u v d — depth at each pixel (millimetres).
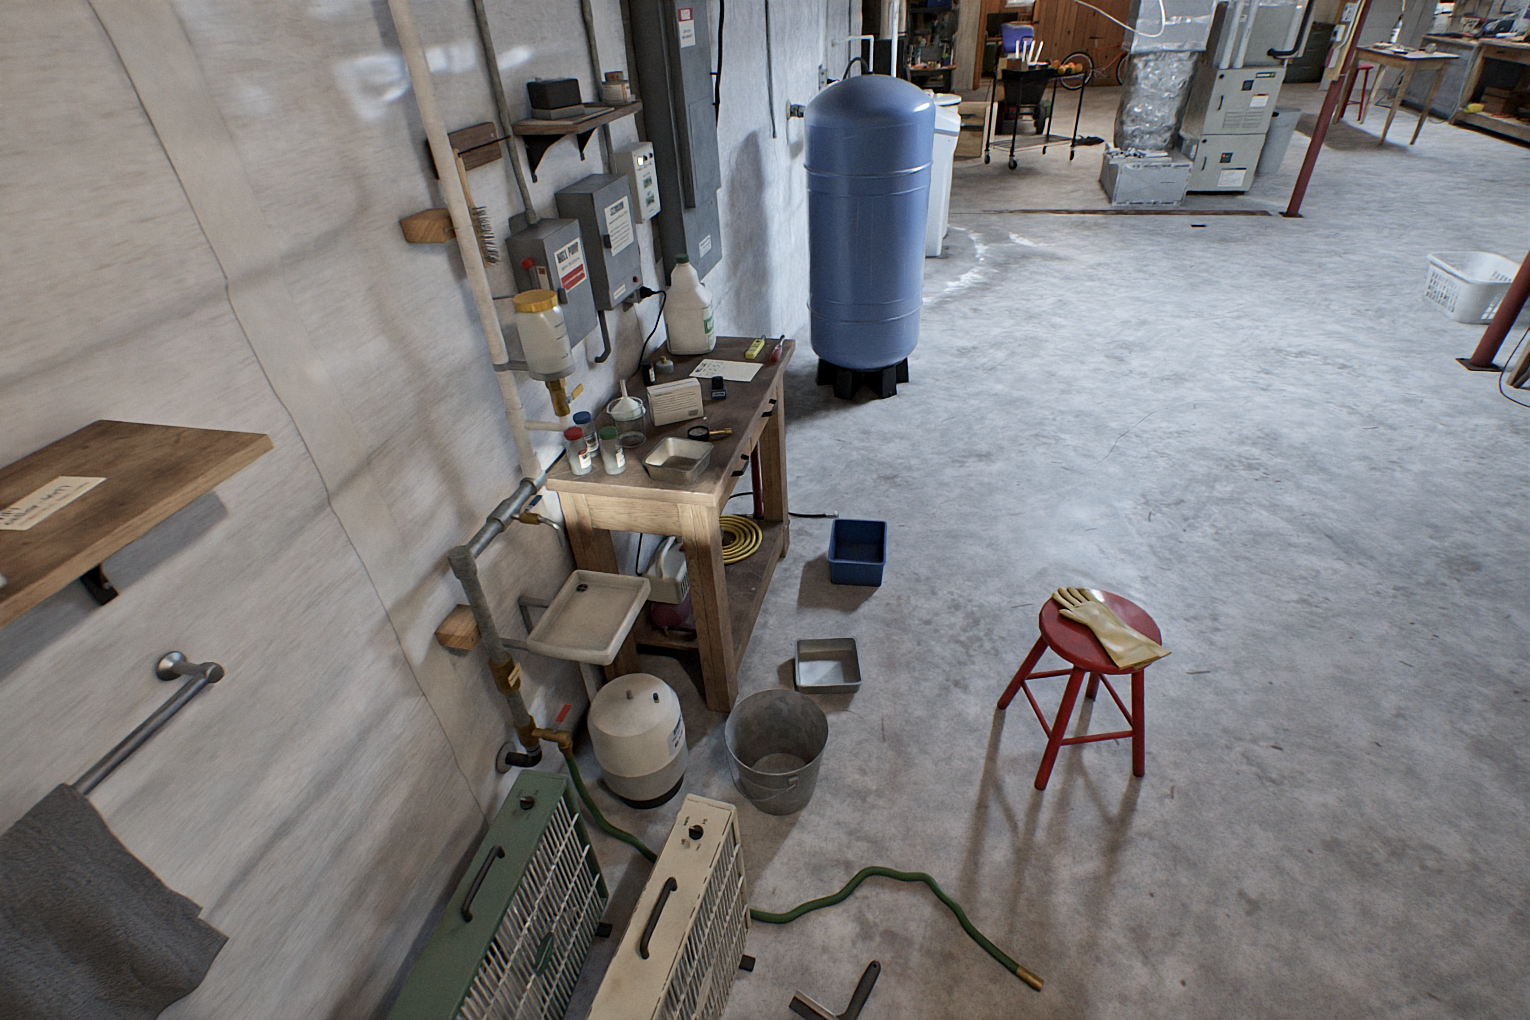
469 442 1610
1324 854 1840
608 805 2055
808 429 3730
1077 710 2235
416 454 1450
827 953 1712
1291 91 12032
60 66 817
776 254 4106
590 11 1882
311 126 1134
